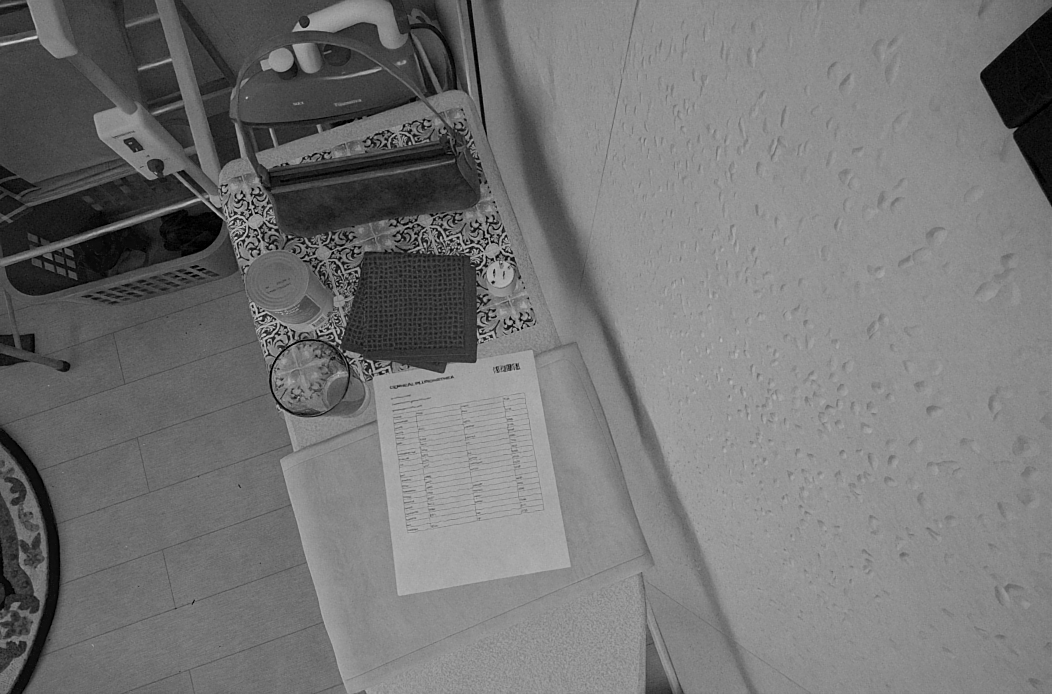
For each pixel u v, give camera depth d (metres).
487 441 0.866
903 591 0.379
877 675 0.453
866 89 0.271
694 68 0.415
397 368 0.891
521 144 1.173
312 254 0.926
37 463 1.785
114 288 1.867
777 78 0.330
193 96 1.344
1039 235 0.217
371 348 0.886
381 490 0.860
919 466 0.323
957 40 0.223
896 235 0.283
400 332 0.889
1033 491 0.257
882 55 0.256
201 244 1.779
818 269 0.351
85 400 1.813
